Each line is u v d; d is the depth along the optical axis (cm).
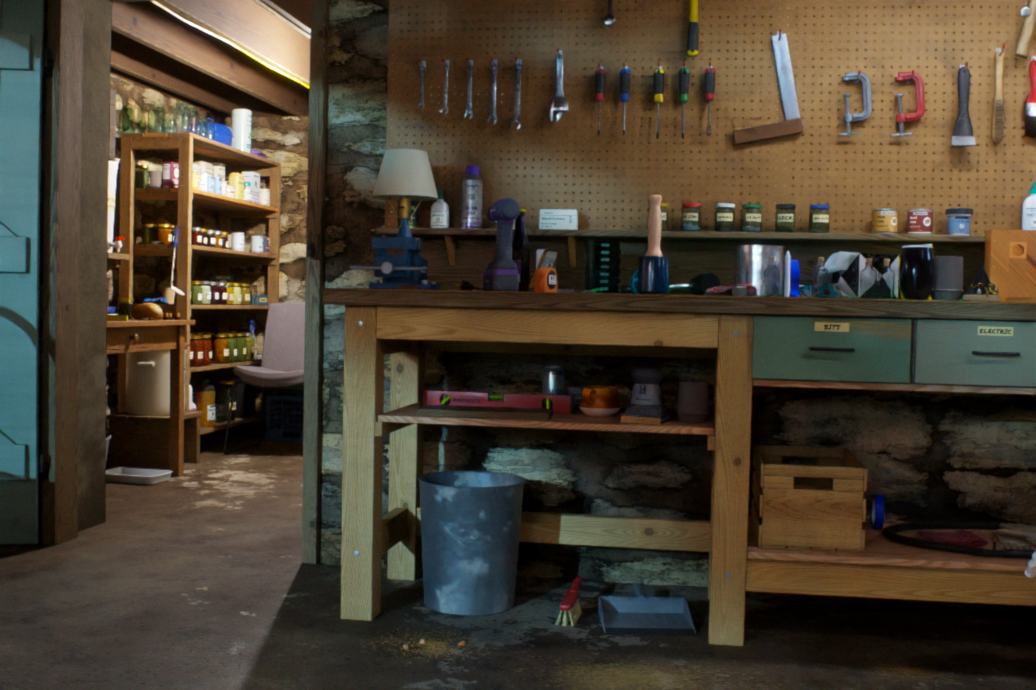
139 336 506.9
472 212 347.2
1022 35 322.1
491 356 362.0
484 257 355.9
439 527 314.9
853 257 288.7
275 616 309.8
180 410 546.4
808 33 337.0
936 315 276.8
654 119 345.5
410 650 282.5
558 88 348.0
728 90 341.5
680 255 345.8
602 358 358.1
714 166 342.9
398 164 330.0
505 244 301.8
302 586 343.4
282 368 662.5
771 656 283.1
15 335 379.5
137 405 568.0
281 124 733.4
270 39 560.9
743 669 272.5
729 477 290.3
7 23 375.2
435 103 356.6
